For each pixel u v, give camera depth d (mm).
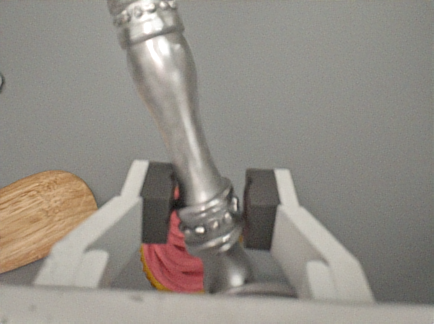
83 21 425
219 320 60
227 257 97
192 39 403
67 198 239
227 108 322
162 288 186
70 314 59
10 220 224
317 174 272
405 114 323
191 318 60
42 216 227
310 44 403
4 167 268
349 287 74
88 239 80
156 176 103
